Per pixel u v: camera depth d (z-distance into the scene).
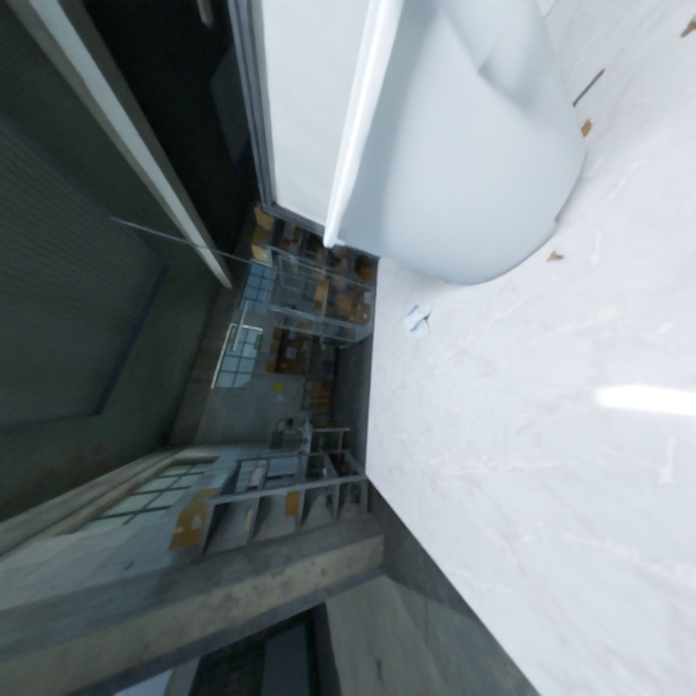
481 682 0.839
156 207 2.436
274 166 0.660
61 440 1.837
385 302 0.867
